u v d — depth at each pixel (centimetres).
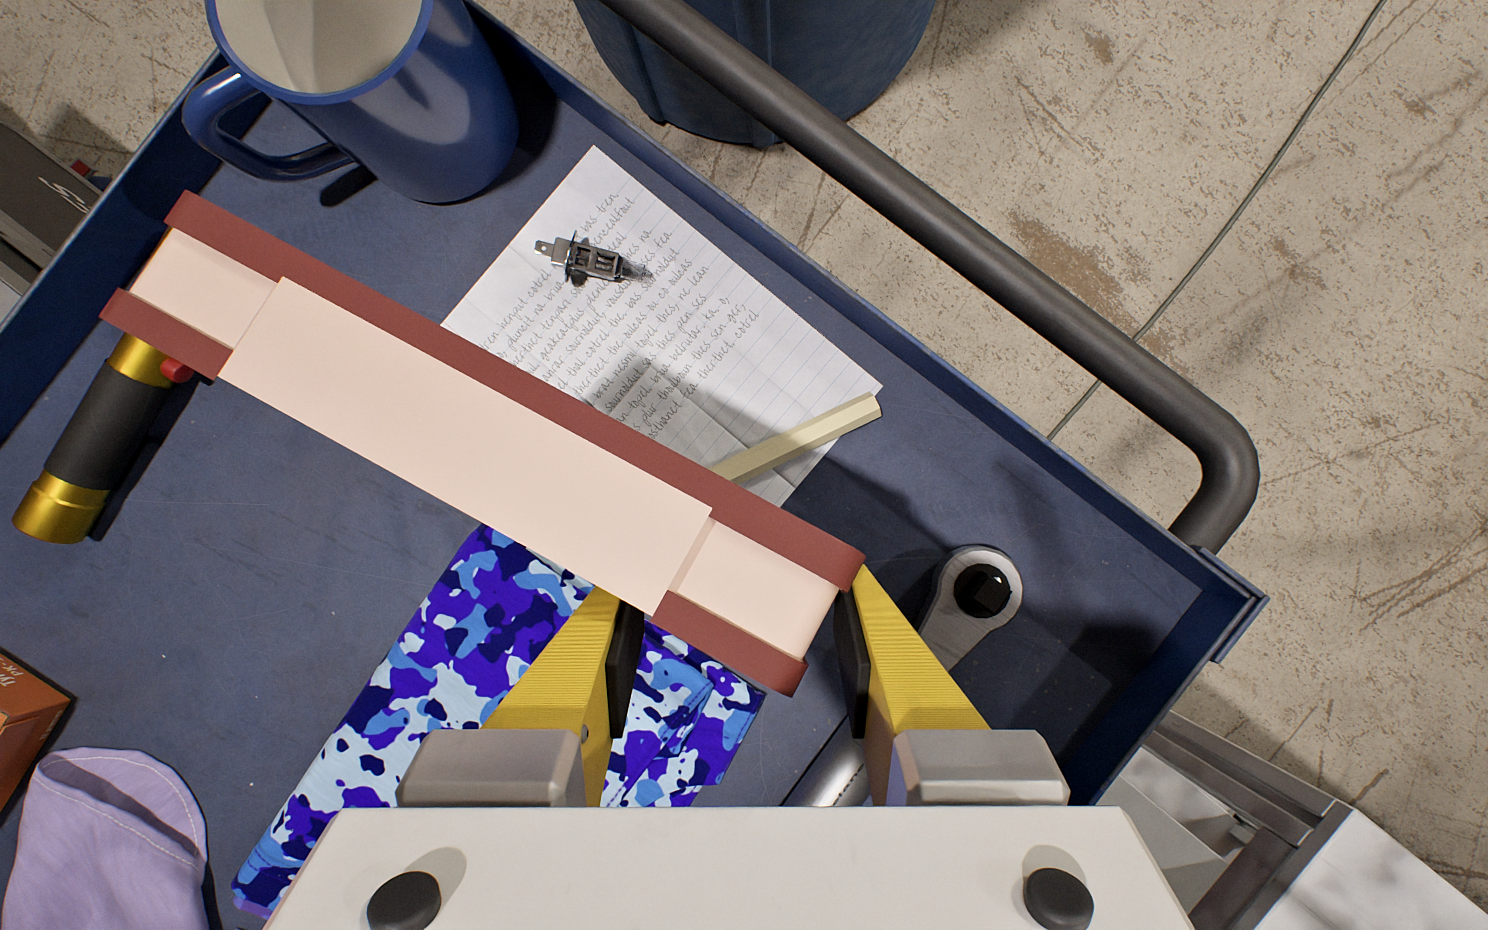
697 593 12.7
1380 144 118.5
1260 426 118.2
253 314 13.3
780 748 34.9
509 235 35.7
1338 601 117.4
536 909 6.9
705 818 7.9
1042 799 9.0
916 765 9.3
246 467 35.9
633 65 102.8
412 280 35.8
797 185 121.0
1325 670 117.2
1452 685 116.7
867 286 120.4
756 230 32.7
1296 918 45.6
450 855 7.4
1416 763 116.6
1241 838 100.0
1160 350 118.9
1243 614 31.0
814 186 120.9
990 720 34.7
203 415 36.0
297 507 35.8
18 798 35.9
